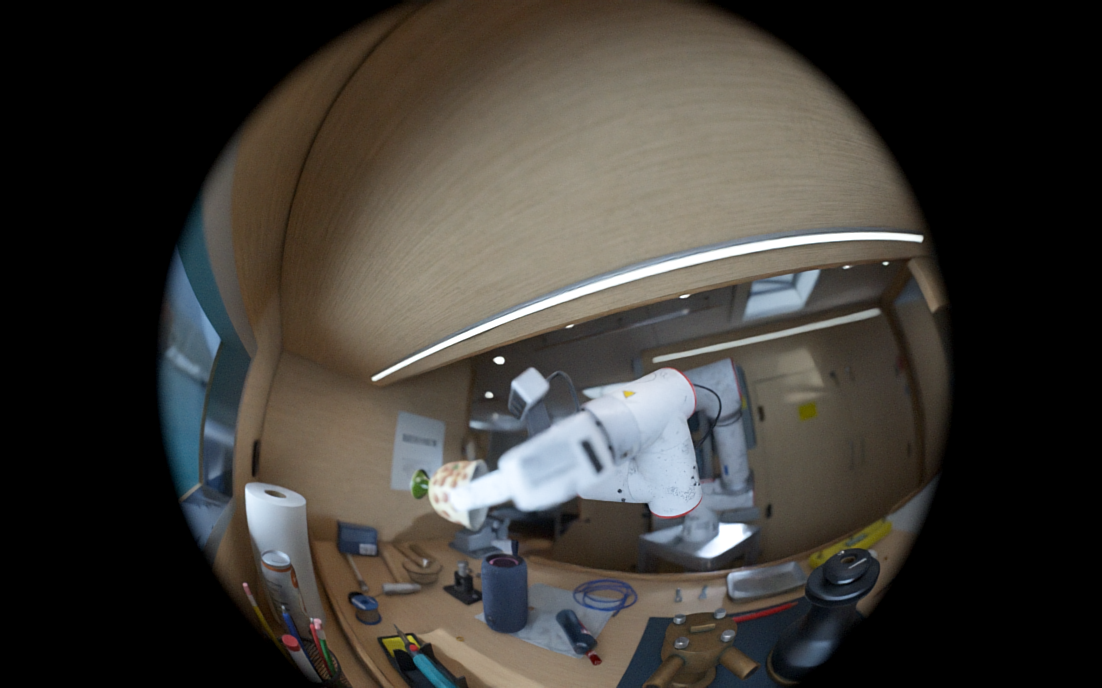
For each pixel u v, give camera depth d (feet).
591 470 0.455
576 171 0.445
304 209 0.350
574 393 0.776
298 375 1.344
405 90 0.180
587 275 0.799
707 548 1.577
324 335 1.105
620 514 5.834
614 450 0.689
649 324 4.293
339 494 1.450
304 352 1.327
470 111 0.279
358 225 0.498
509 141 0.365
